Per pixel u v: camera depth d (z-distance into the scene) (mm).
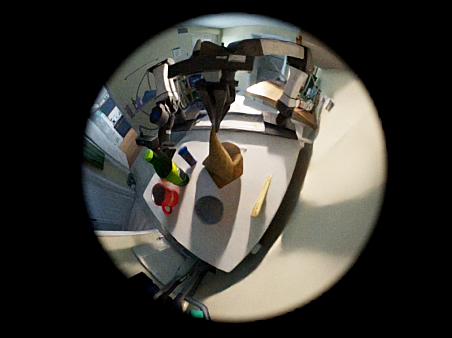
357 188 67
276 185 366
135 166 1293
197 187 360
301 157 594
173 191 317
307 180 379
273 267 177
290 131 449
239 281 207
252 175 382
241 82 2073
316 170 331
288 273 103
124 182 891
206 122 495
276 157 414
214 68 69
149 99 780
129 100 513
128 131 1855
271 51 85
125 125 1543
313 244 125
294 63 128
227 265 235
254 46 70
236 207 335
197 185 363
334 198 151
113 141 1165
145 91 679
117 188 603
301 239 188
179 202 333
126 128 1662
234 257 253
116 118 1010
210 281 350
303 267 84
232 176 320
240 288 149
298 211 318
